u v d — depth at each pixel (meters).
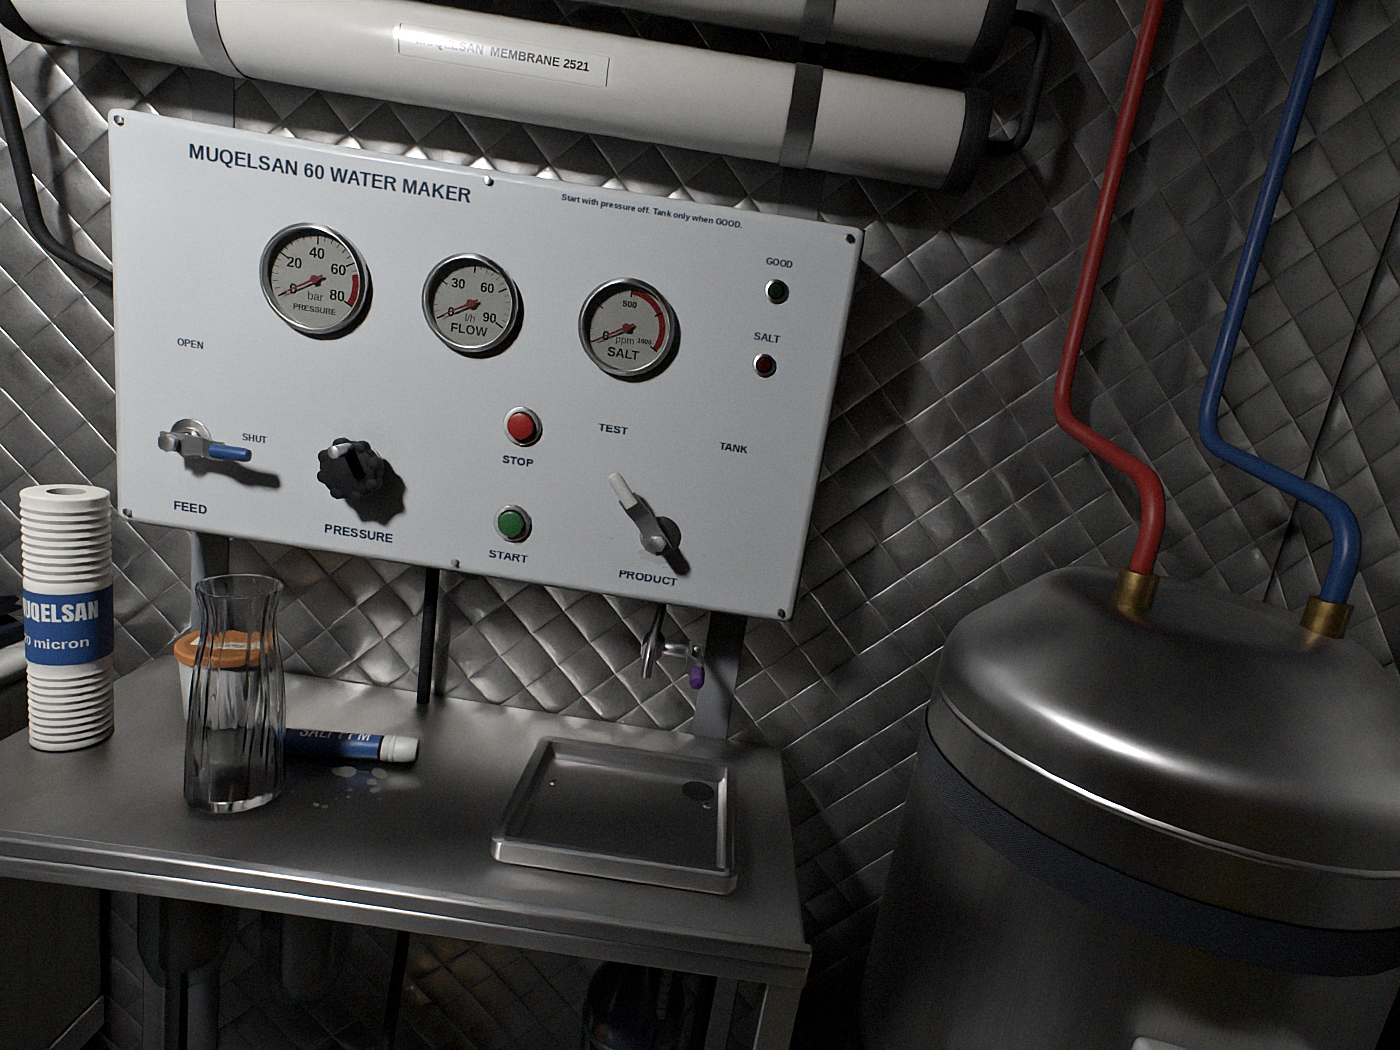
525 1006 1.081
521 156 0.837
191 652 0.804
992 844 0.627
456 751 0.857
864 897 1.031
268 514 0.807
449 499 0.799
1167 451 0.893
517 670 0.969
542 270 0.748
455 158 0.839
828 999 1.068
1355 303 0.853
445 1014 1.087
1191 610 0.643
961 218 0.842
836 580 0.935
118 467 0.801
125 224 0.746
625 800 0.808
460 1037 1.095
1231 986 0.546
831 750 0.985
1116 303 0.858
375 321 0.761
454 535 0.808
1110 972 0.572
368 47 0.720
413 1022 1.091
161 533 0.939
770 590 0.814
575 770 0.848
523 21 0.727
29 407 0.909
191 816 0.690
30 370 0.899
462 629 0.959
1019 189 0.834
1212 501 0.904
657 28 0.807
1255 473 0.747
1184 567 0.923
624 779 0.846
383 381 0.774
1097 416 0.886
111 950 1.073
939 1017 0.673
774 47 0.809
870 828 1.008
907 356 0.875
